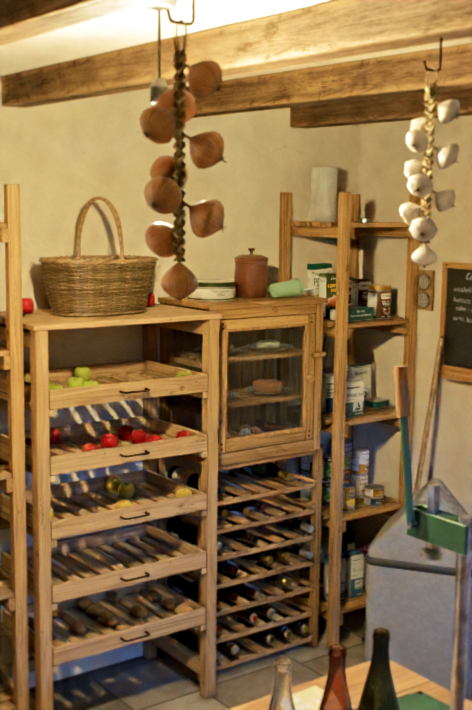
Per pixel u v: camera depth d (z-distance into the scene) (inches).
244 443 156.42
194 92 59.62
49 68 128.84
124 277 139.59
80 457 134.71
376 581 142.37
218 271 166.56
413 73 114.42
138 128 154.56
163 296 160.90
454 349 166.00
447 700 86.58
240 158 166.38
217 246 165.83
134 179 155.24
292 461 181.11
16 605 134.39
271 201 171.21
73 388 132.88
